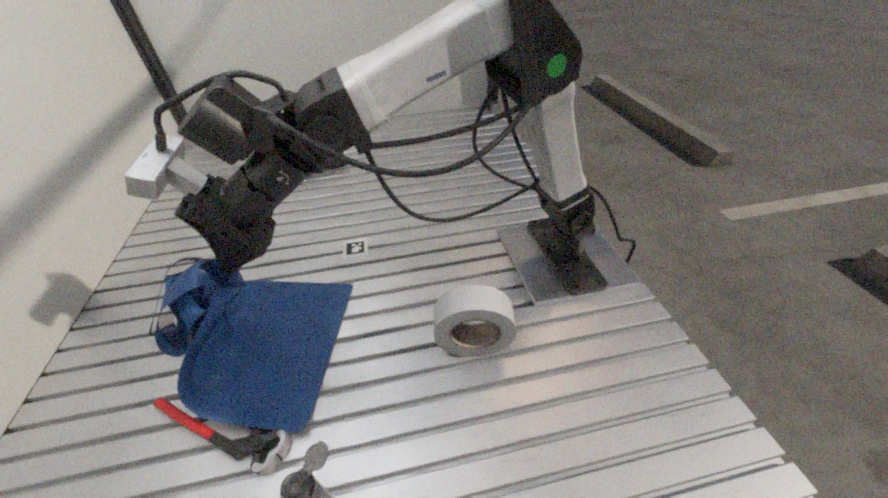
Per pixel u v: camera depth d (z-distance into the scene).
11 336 0.517
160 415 0.498
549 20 0.355
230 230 0.410
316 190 0.893
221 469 0.447
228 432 0.479
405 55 0.354
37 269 0.570
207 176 0.432
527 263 0.674
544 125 0.455
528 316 0.600
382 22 1.016
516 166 0.947
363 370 0.538
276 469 0.456
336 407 0.499
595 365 0.534
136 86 0.896
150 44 0.933
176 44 0.953
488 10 0.345
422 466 0.445
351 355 0.557
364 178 0.926
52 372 0.555
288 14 0.960
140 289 0.670
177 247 0.753
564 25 0.362
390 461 0.448
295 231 0.779
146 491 0.432
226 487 0.432
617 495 0.415
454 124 1.143
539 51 0.372
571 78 0.403
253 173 0.387
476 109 1.223
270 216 0.481
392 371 0.535
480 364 0.539
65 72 0.688
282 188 0.400
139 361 0.560
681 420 0.473
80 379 0.541
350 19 0.996
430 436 0.467
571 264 0.655
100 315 0.628
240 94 0.345
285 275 0.688
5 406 0.494
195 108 0.337
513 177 0.909
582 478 0.428
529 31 0.352
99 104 0.762
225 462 0.452
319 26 0.992
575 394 0.504
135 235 0.796
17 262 0.542
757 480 0.421
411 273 0.679
